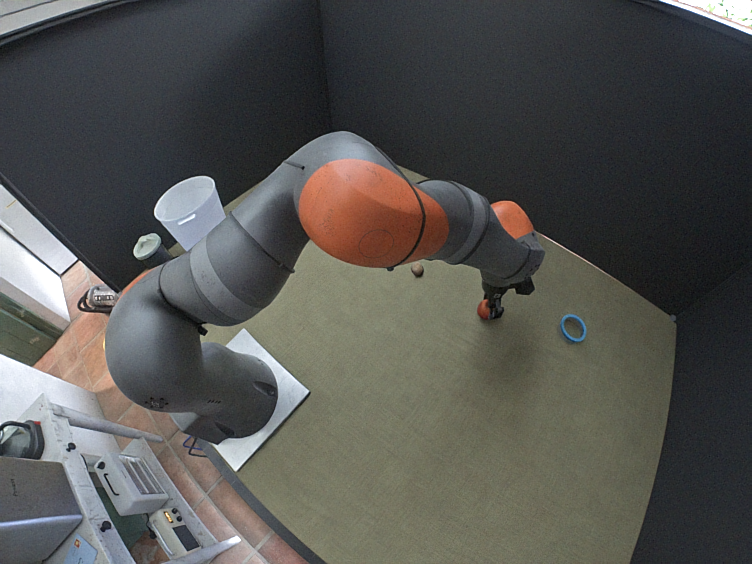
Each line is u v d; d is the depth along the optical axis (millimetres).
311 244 1033
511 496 575
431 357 798
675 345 792
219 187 1092
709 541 306
